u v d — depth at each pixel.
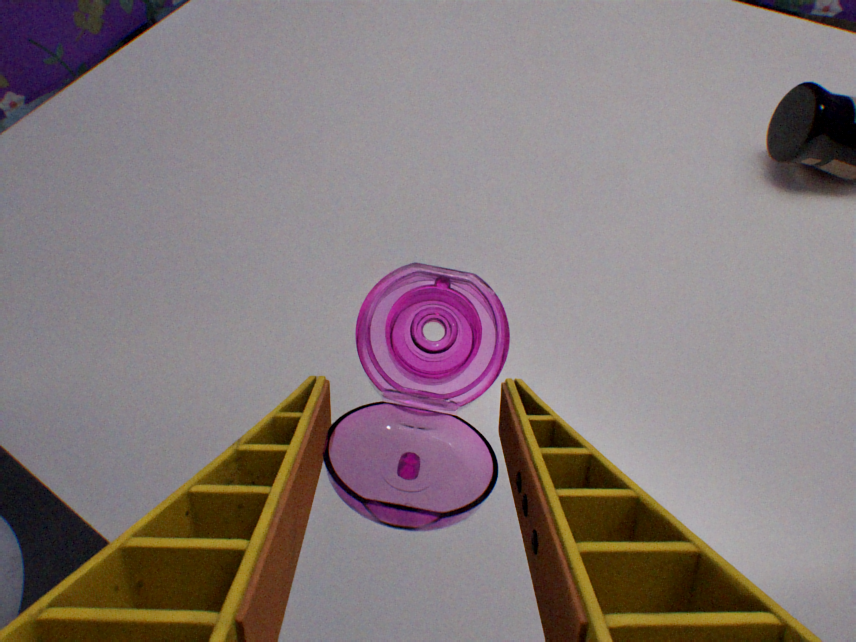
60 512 0.345
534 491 0.109
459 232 0.499
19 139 0.610
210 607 0.093
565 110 0.571
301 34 0.673
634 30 0.633
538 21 0.653
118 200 0.549
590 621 0.077
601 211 0.500
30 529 0.341
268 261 0.497
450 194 0.522
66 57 0.644
